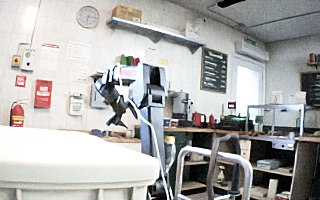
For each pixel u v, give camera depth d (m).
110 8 3.064
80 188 0.401
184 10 3.730
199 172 3.552
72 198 0.406
